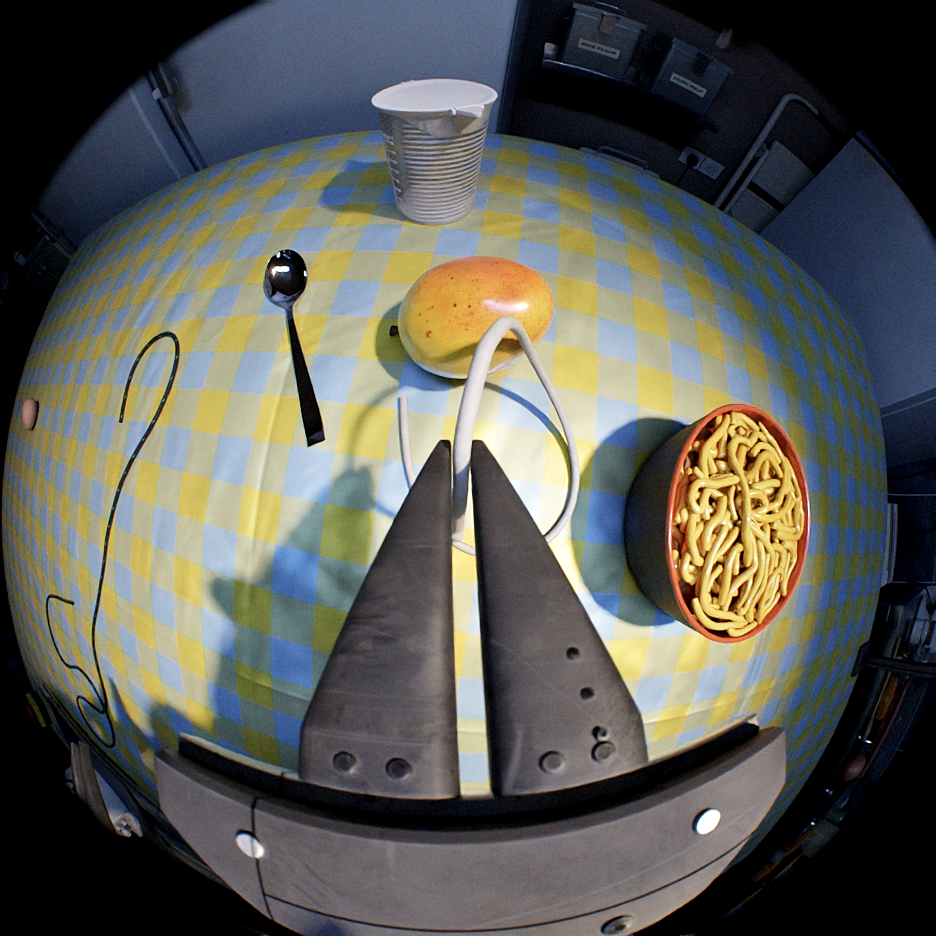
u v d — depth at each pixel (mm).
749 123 363
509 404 248
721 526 165
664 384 261
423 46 182
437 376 248
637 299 272
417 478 101
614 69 337
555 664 61
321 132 339
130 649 189
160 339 236
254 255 255
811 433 274
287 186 272
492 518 90
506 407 248
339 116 310
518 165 292
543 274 267
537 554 82
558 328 260
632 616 233
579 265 272
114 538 205
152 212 263
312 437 232
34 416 189
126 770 136
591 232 281
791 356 287
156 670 191
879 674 212
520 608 71
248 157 283
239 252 255
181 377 233
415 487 98
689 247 293
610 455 249
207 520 220
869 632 249
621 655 228
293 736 199
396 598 72
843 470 275
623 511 244
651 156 725
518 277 166
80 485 205
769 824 179
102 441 216
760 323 287
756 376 274
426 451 240
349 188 273
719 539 162
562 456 246
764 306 294
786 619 241
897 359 258
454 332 176
